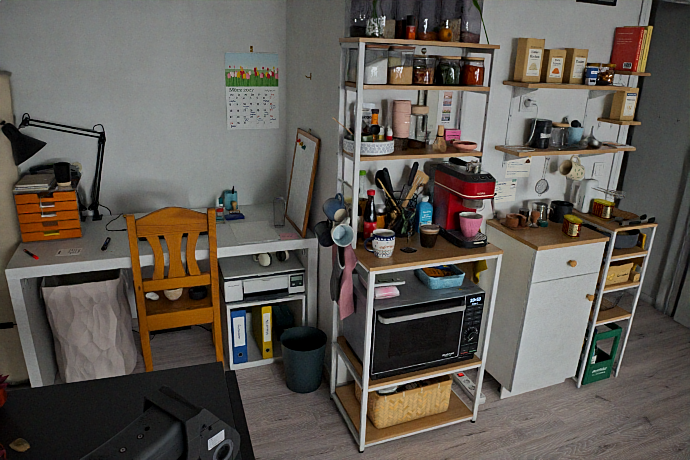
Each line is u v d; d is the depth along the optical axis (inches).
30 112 97.68
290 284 103.48
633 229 98.68
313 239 100.03
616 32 94.72
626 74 93.10
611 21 94.13
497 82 89.48
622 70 94.46
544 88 93.57
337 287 81.07
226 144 113.92
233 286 99.11
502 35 86.73
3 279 92.34
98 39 97.87
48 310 91.50
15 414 48.90
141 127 106.24
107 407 50.77
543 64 88.87
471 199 77.91
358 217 81.84
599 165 104.69
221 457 26.11
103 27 97.49
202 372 57.16
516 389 96.18
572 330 96.45
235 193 114.06
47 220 91.88
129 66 101.53
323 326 104.12
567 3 89.31
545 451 85.84
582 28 92.25
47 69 96.33
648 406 97.47
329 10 84.12
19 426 47.36
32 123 98.45
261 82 111.73
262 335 104.62
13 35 92.34
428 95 83.28
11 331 94.28
